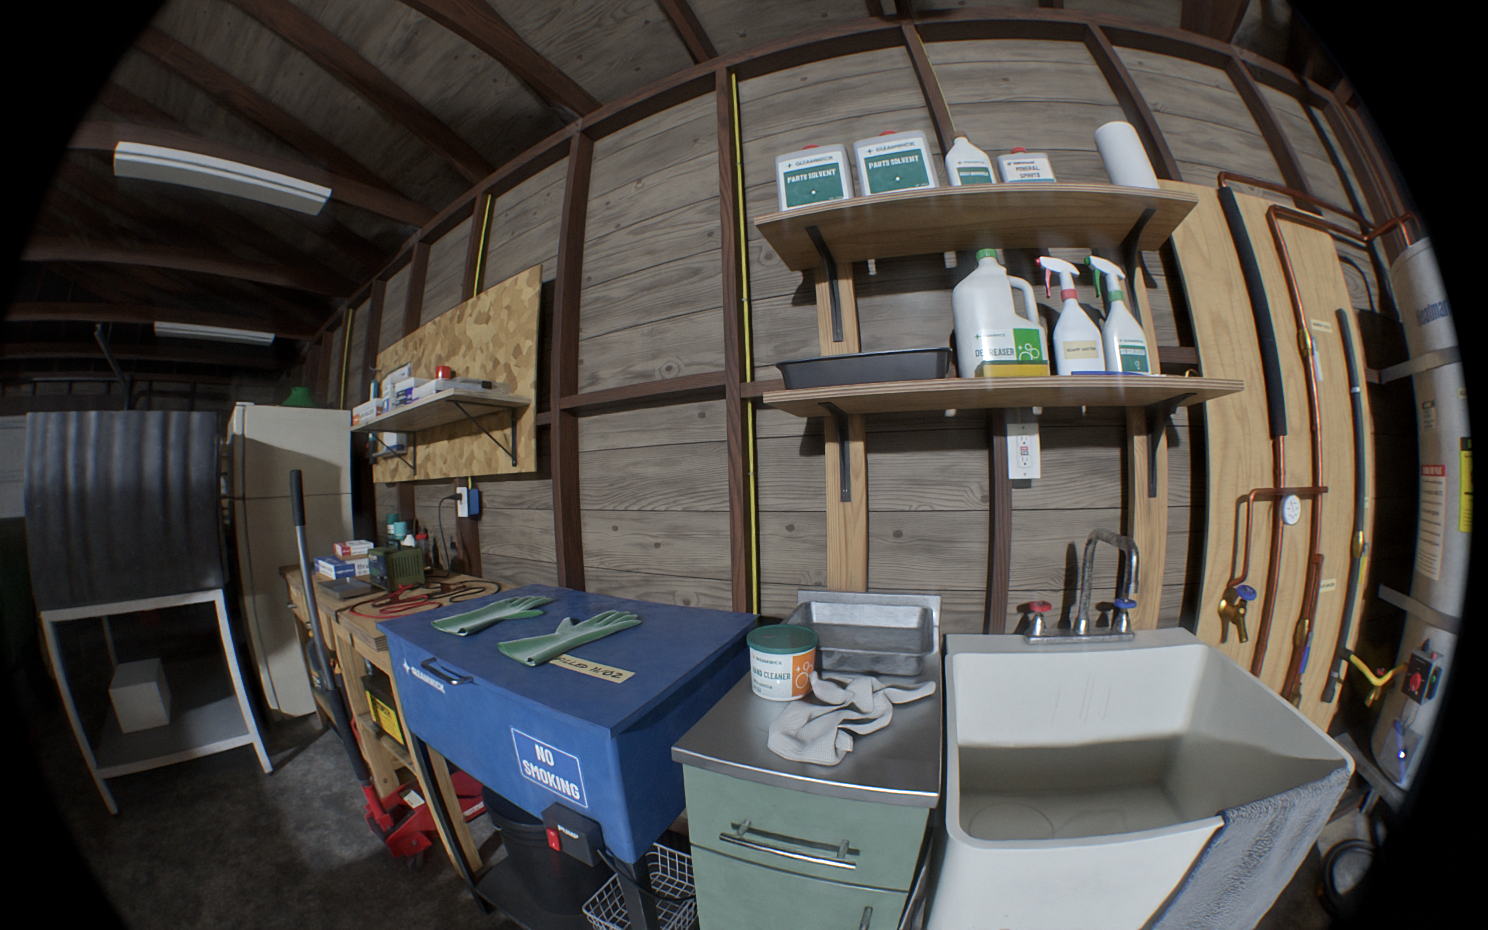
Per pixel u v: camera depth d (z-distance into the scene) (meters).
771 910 0.465
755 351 1.136
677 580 1.262
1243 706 0.352
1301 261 0.368
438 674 0.576
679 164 1.213
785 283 1.091
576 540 1.387
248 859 0.542
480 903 0.778
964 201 0.632
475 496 1.603
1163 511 0.658
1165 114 0.552
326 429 1.775
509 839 0.732
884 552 1.017
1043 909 0.259
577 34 1.032
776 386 1.025
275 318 2.509
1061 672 0.667
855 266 1.012
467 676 0.579
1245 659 0.519
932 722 0.506
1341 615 0.346
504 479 1.579
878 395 0.714
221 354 2.555
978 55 0.781
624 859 0.493
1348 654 0.286
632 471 1.314
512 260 1.556
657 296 1.258
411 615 0.833
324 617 1.102
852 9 0.898
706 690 0.710
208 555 0.931
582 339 1.388
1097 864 0.238
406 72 1.014
